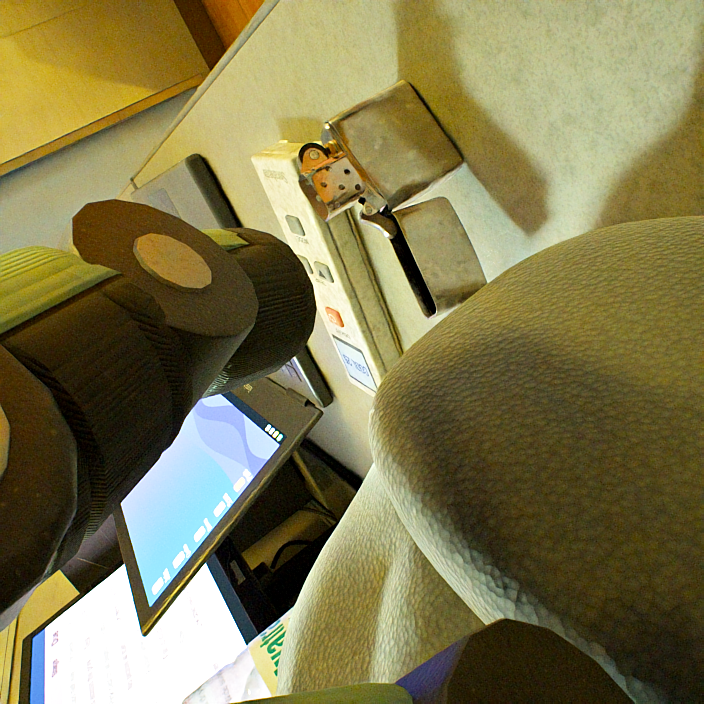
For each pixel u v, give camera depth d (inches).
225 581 26.98
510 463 3.40
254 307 2.99
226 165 16.72
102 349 2.11
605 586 2.67
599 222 6.88
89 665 26.89
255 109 12.98
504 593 2.98
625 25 5.36
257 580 26.56
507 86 6.87
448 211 7.91
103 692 24.90
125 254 2.63
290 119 11.87
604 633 2.57
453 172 8.20
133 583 21.93
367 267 12.61
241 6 73.07
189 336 2.55
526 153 7.21
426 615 4.10
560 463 3.24
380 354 13.51
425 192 8.21
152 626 19.39
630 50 5.45
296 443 20.69
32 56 73.98
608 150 6.24
